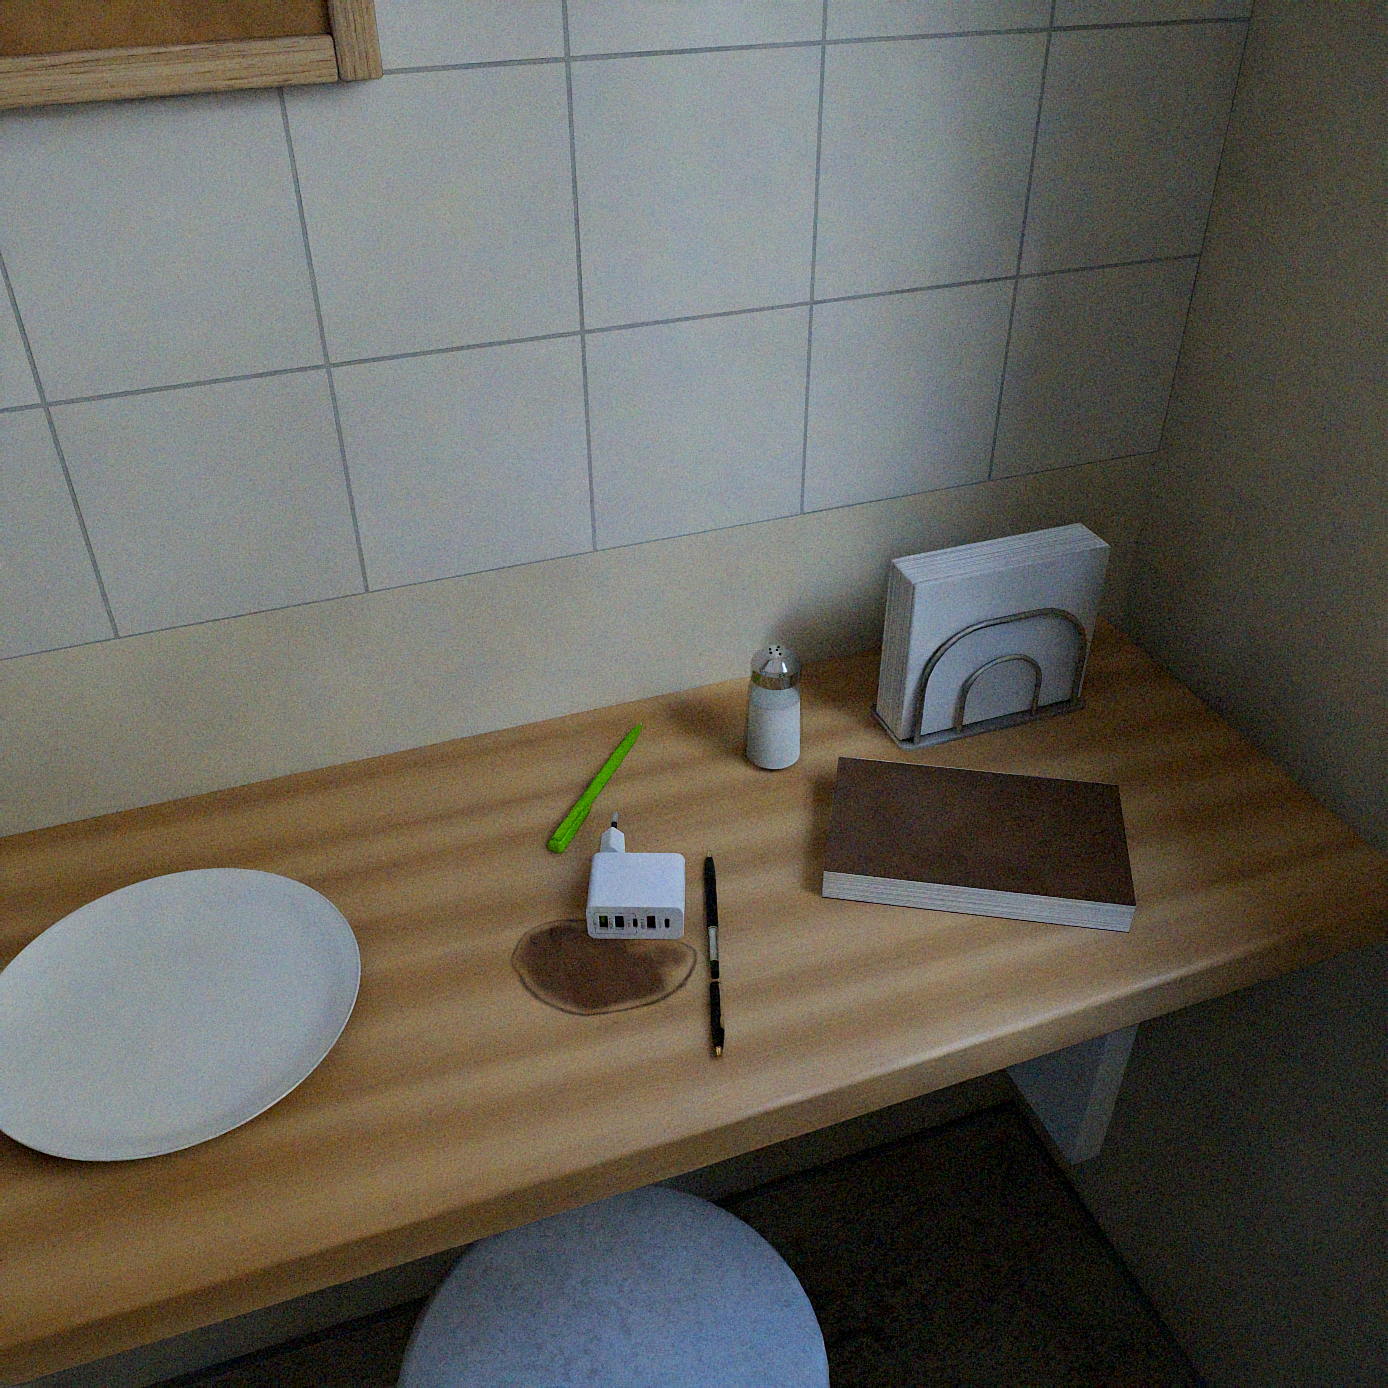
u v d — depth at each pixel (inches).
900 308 32.54
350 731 33.77
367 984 27.76
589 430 31.39
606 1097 25.34
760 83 28.18
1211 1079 42.19
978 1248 55.11
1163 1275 47.45
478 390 29.83
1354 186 29.64
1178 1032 43.45
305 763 33.82
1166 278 34.91
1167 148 32.67
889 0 28.15
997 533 37.86
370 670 32.96
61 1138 23.83
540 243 28.45
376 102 25.71
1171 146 32.68
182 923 28.79
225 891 29.32
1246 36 31.68
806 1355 33.81
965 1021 26.86
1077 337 34.96
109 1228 22.99
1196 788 33.06
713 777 33.52
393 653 32.93
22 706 30.15
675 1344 34.18
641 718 35.66
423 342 28.75
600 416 31.29
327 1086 25.56
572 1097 25.34
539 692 35.22
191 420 27.89
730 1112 25.04
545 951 28.50
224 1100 24.83
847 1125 52.79
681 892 28.48
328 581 31.16
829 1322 52.46
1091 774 33.55
